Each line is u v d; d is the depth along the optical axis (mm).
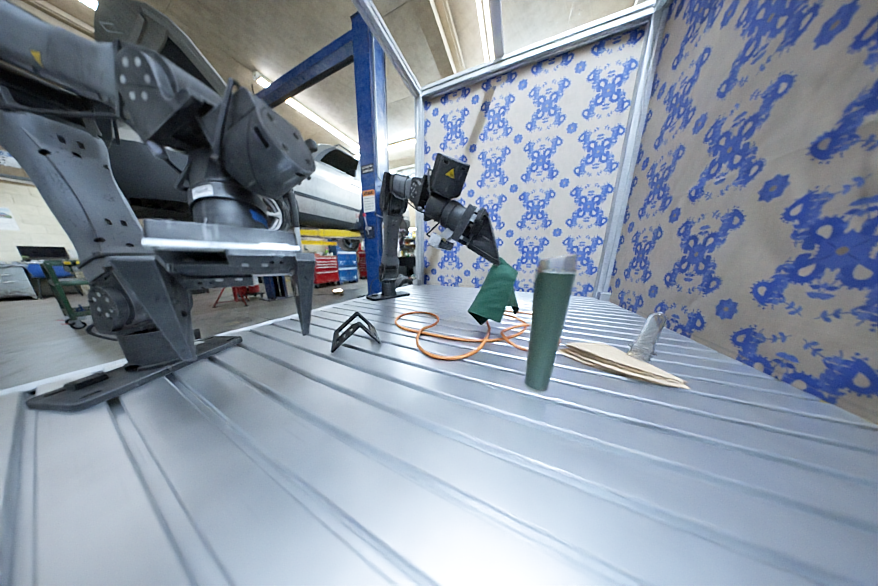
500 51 753
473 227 351
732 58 370
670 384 247
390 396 232
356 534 120
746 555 103
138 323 256
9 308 2951
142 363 252
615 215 736
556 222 855
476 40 2563
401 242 2683
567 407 224
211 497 127
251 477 141
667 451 163
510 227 938
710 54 419
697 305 399
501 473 148
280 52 2709
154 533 109
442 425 192
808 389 235
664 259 505
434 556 104
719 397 231
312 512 130
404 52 2731
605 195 764
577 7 2179
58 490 127
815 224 244
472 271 1066
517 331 445
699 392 239
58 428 173
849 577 94
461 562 102
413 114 3986
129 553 101
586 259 838
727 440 172
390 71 3026
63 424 178
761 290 294
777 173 288
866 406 194
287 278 7595
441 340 393
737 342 319
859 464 149
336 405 215
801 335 247
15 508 124
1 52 168
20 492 133
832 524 114
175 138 169
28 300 3509
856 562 99
